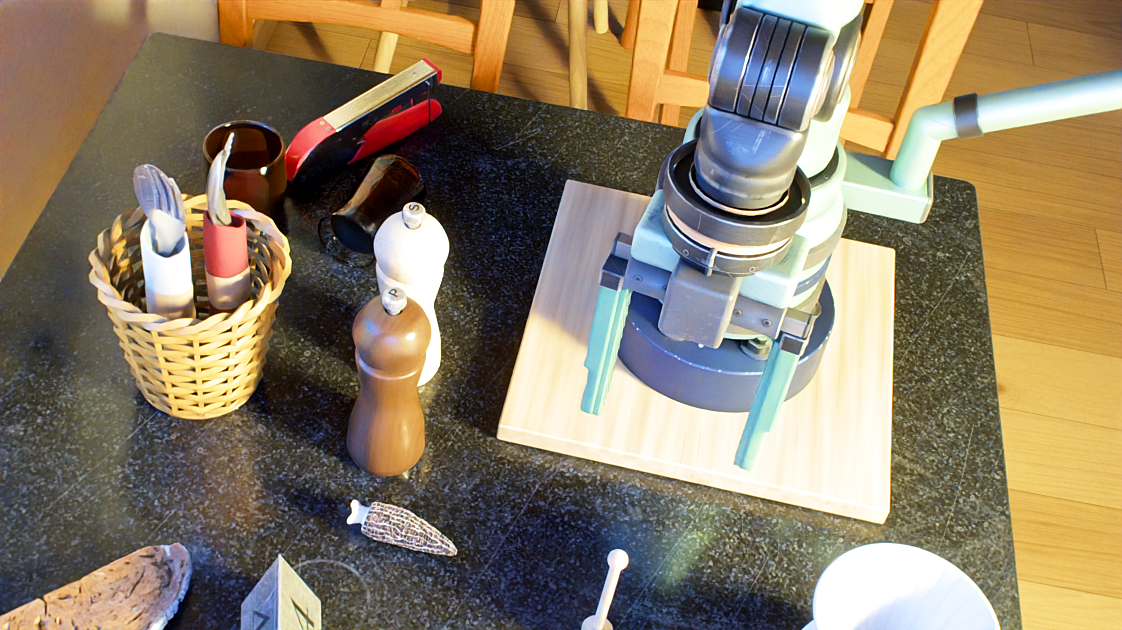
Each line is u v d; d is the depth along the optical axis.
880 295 1.209
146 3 1.954
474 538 1.009
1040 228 2.524
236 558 0.973
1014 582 1.040
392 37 2.387
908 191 1.047
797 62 0.618
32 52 1.602
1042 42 2.948
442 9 2.764
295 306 1.143
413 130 1.297
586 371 1.108
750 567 1.021
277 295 0.986
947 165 2.617
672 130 1.361
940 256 1.282
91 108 1.820
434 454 1.057
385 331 0.943
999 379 2.250
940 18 1.603
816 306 1.111
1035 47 2.932
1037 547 2.025
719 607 0.994
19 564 0.949
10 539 0.961
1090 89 0.965
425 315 0.962
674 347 1.074
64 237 1.164
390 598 0.967
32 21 1.585
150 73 1.325
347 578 0.973
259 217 1.031
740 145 0.648
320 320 1.136
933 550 1.051
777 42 0.621
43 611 0.908
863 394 1.127
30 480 0.996
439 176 1.274
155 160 1.243
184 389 1.019
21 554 0.954
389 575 0.979
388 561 0.987
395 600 0.966
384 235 1.010
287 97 1.325
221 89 1.322
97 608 0.915
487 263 1.204
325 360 1.107
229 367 1.011
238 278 0.993
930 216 1.320
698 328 0.696
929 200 1.044
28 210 1.677
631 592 0.994
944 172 2.602
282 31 2.653
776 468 1.064
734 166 0.652
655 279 0.715
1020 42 2.938
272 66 1.355
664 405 1.093
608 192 1.259
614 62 2.712
